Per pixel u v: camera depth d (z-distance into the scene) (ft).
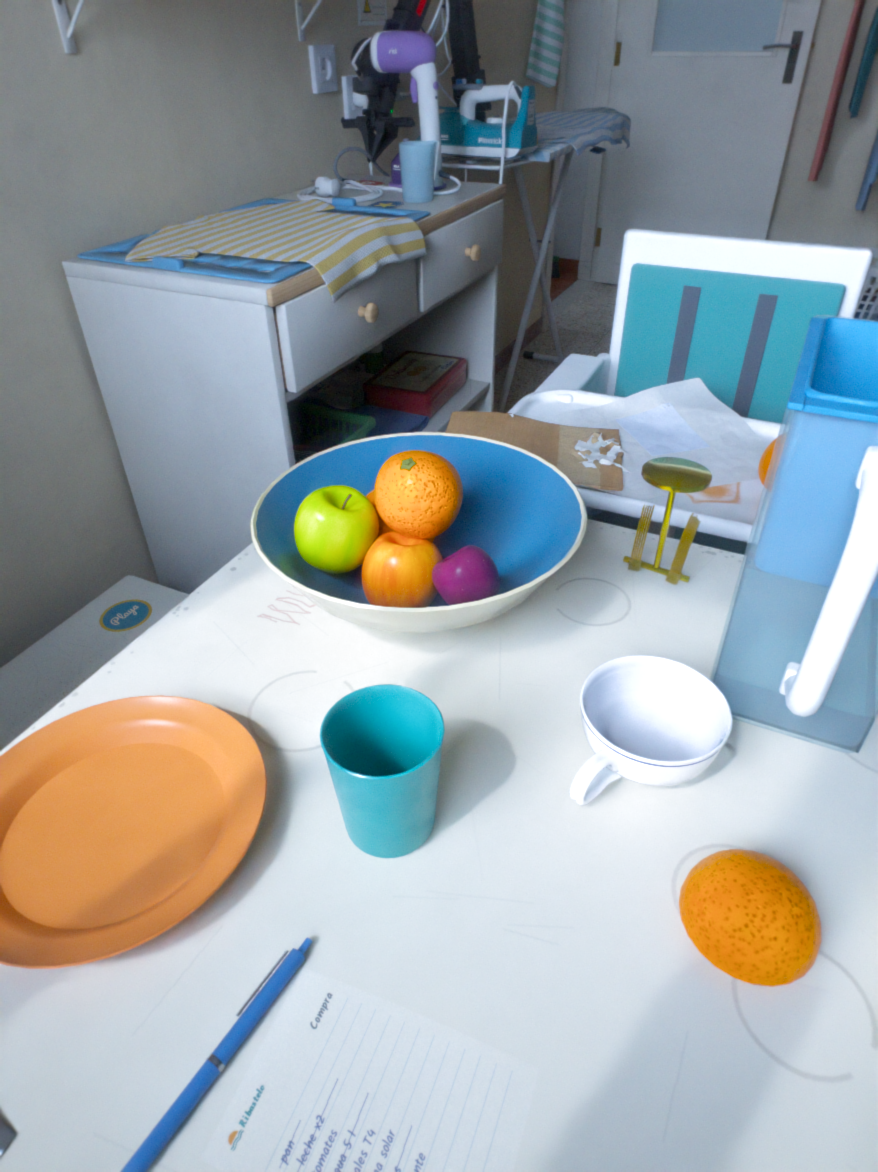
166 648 1.965
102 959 1.313
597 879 1.420
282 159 5.136
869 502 1.181
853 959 1.292
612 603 2.086
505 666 1.890
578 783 1.473
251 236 4.018
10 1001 1.259
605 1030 1.208
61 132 3.668
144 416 4.172
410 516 1.874
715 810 1.539
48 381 3.951
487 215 5.160
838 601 1.235
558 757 1.655
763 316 3.319
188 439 4.115
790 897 1.276
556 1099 1.132
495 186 5.286
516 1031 1.209
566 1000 1.246
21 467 3.937
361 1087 1.140
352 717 1.458
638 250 3.457
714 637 1.965
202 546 4.600
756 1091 1.137
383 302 4.206
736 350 3.455
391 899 1.394
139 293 3.683
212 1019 1.231
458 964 1.296
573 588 2.143
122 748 1.674
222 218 4.397
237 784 1.542
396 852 1.443
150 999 1.258
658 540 2.332
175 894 1.351
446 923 1.355
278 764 1.652
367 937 1.337
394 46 4.765
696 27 10.514
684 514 2.454
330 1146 1.080
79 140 3.763
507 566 2.103
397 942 1.329
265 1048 1.194
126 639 4.001
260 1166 1.065
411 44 4.734
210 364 3.734
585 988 1.261
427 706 1.423
